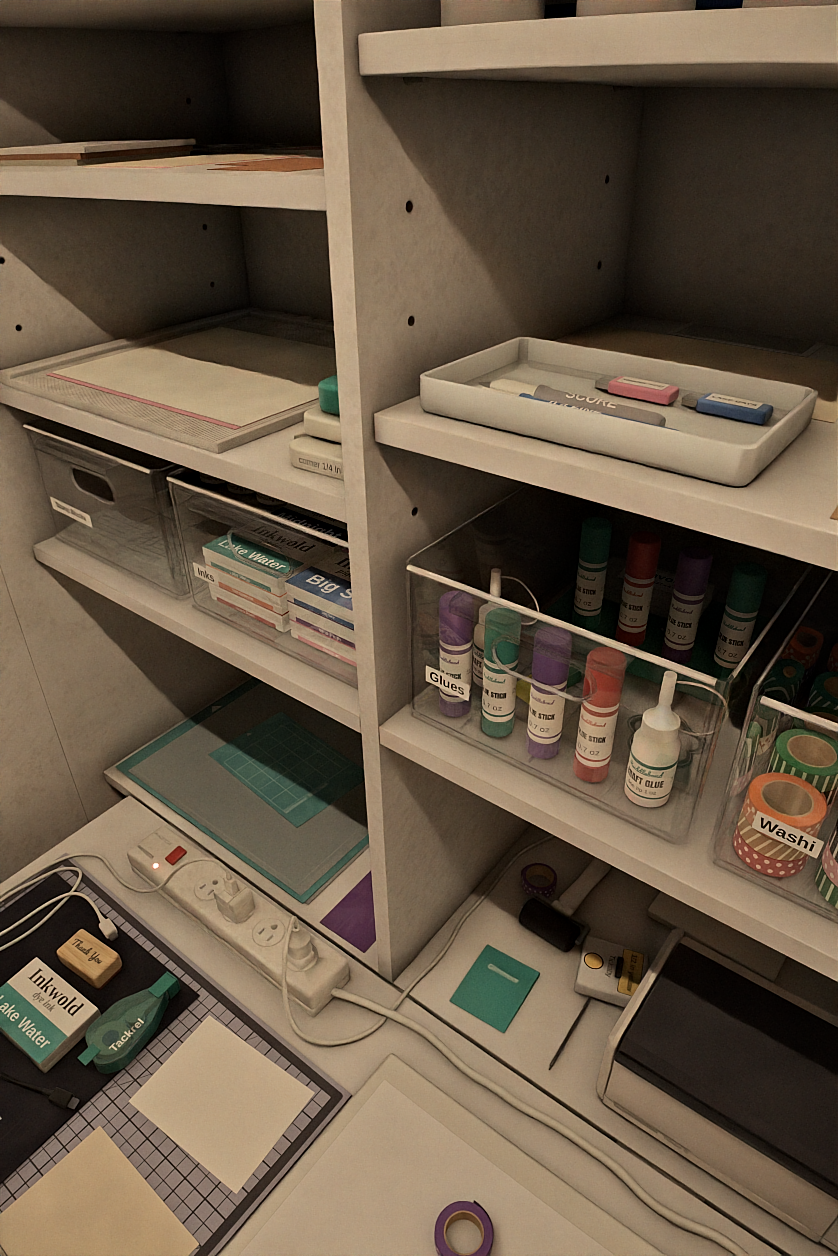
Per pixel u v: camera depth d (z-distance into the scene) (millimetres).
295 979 763
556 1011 768
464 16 362
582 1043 740
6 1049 733
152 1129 676
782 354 584
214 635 716
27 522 856
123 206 821
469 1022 760
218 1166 650
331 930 849
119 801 1099
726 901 471
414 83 418
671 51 298
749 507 365
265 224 920
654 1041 629
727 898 472
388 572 553
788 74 355
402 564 563
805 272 602
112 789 1082
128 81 777
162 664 1081
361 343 455
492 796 561
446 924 854
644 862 497
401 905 753
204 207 897
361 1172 639
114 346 835
